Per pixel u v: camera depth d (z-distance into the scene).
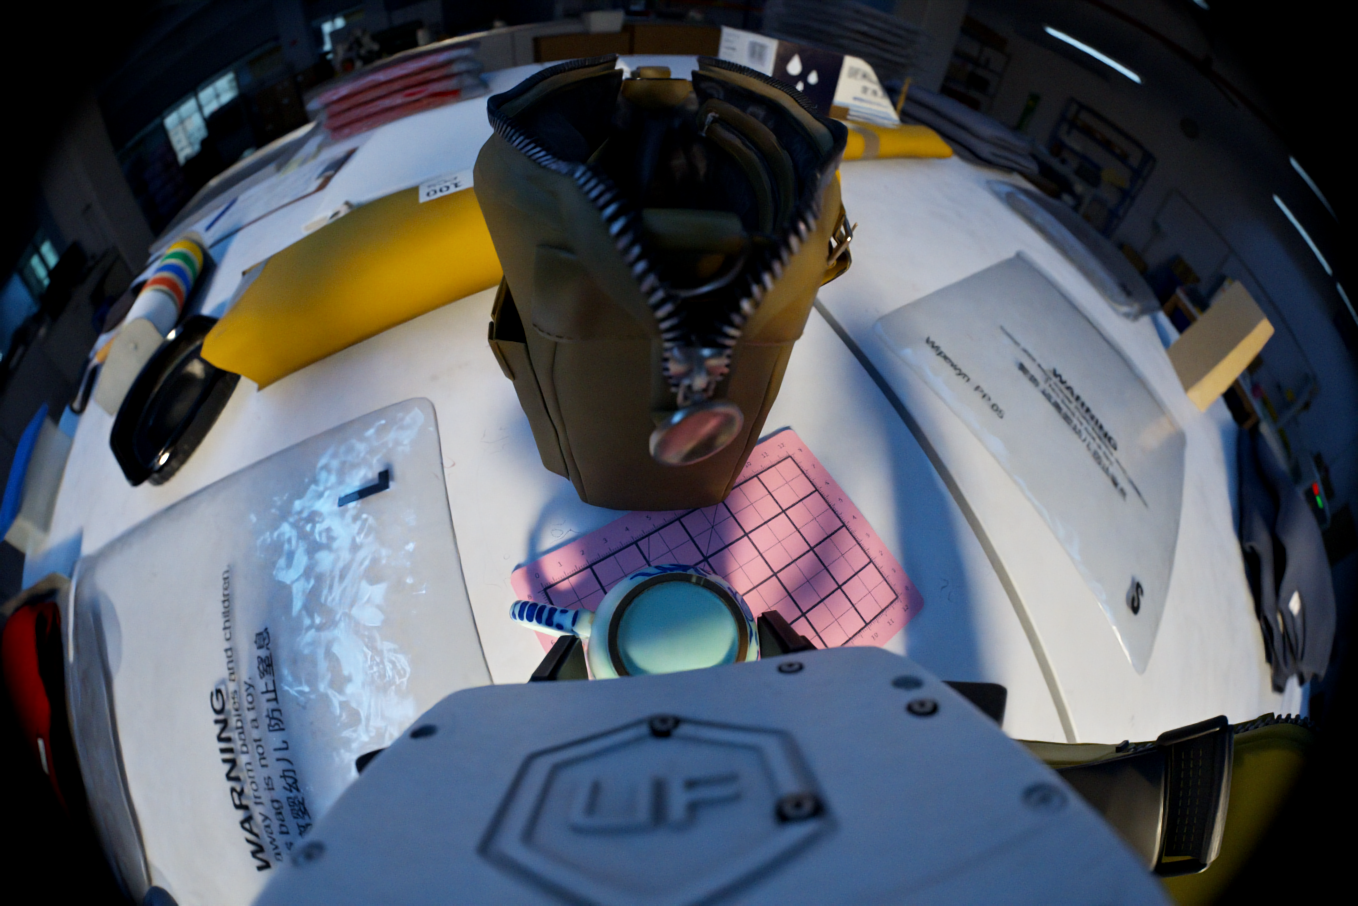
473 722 0.061
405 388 0.255
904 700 0.053
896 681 0.061
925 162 0.624
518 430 0.245
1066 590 0.212
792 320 0.101
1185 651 0.177
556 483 0.230
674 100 0.201
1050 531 0.235
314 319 0.217
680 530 0.219
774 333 0.107
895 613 0.202
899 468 0.251
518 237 0.091
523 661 0.182
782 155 0.136
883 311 0.330
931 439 0.265
